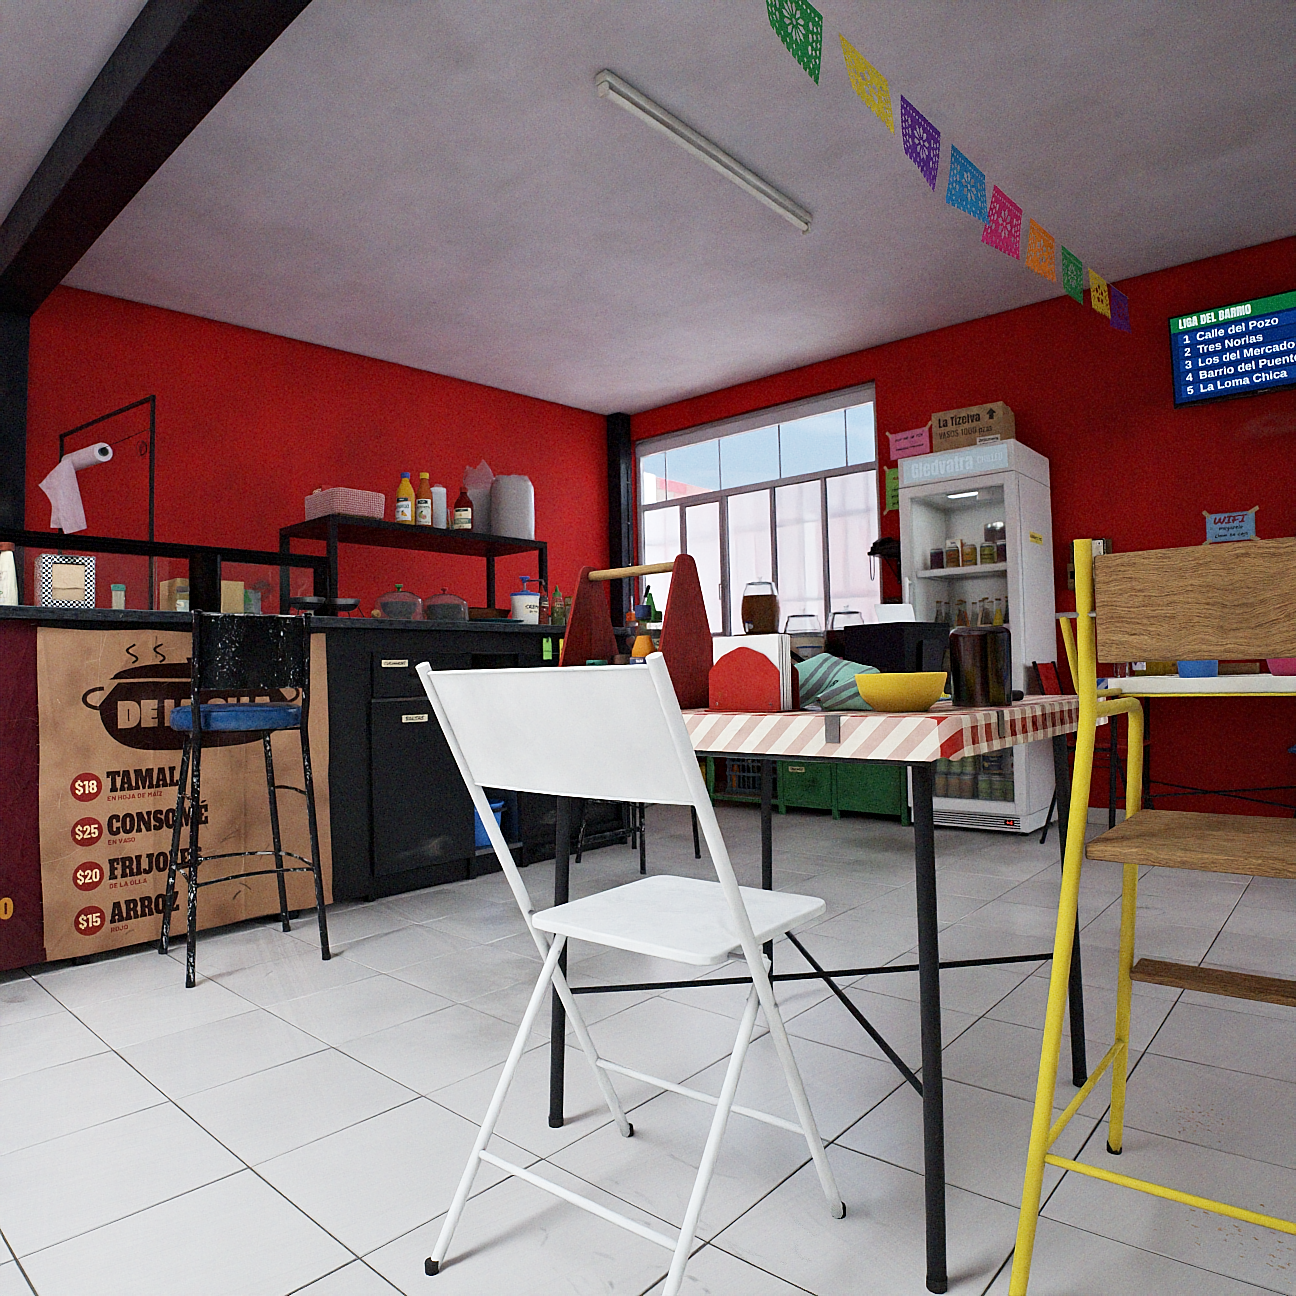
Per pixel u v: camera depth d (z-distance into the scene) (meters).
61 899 2.380
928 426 4.904
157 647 2.608
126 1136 1.480
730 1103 1.056
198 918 2.654
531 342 4.966
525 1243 1.195
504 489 4.045
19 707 2.328
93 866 2.447
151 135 2.552
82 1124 1.518
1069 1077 1.641
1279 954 2.266
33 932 2.327
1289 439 3.761
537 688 1.053
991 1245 1.156
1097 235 3.777
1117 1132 1.357
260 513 4.633
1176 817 1.202
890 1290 1.077
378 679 3.174
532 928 1.334
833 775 4.681
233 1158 1.416
